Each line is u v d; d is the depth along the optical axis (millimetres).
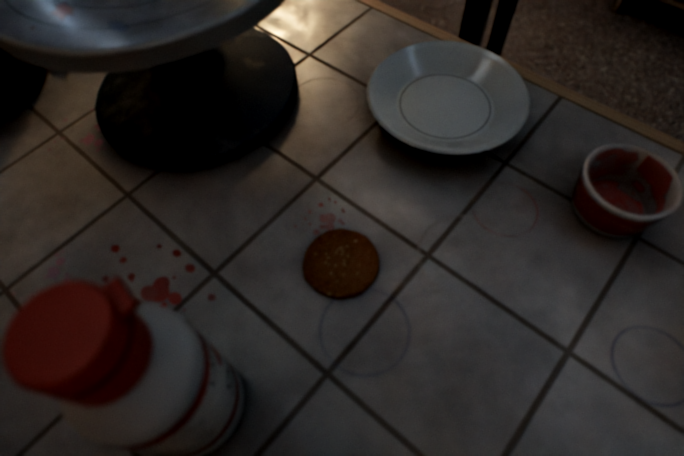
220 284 288
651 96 1587
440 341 263
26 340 133
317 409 246
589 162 283
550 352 257
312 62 395
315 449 236
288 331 270
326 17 429
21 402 254
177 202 322
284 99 354
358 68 389
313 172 331
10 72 360
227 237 306
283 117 353
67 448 240
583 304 271
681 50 1707
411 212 310
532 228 300
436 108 348
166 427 168
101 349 131
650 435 232
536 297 274
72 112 376
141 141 333
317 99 371
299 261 294
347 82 380
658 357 253
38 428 246
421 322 269
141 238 308
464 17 792
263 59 369
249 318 275
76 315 137
